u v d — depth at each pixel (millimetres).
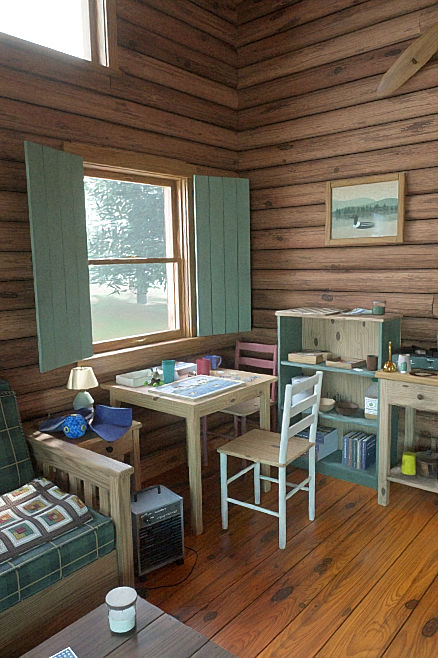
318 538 2668
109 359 3115
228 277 3696
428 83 3028
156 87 3279
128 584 2103
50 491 2141
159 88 3298
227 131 3847
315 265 3655
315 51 3448
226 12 3733
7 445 2299
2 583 1681
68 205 2698
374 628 2015
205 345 3813
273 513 2587
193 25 3515
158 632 1393
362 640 1954
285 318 3559
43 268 2527
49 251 2567
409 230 3191
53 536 1892
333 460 3456
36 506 2058
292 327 3636
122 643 1357
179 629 1403
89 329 2907
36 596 1797
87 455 2183
